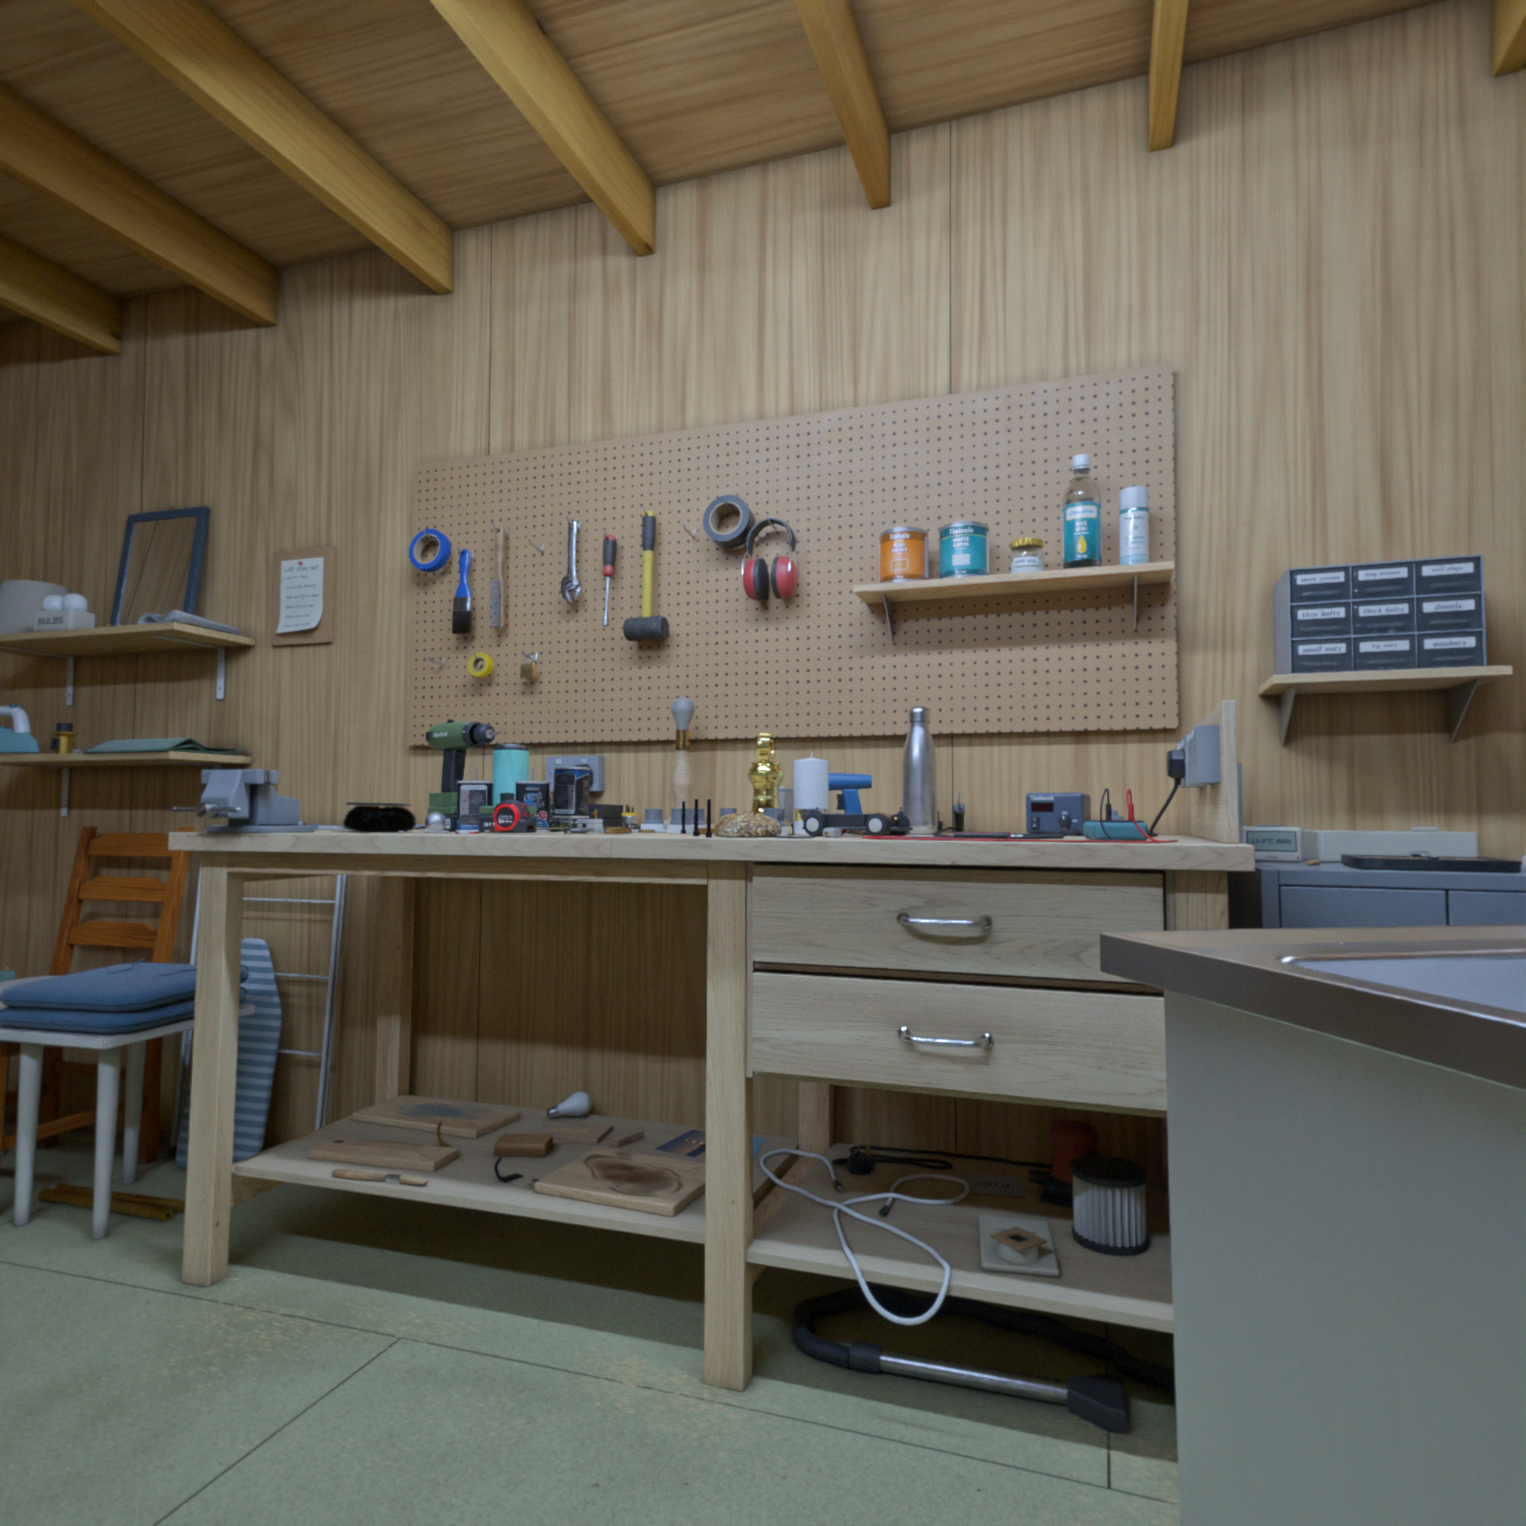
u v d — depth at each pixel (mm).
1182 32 1812
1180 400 2082
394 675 2697
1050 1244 1651
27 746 2807
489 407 2642
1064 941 1491
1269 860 1741
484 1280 2010
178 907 2778
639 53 2081
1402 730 1921
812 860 1583
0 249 2766
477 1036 2551
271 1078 2623
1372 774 1933
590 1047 2446
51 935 3052
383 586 2724
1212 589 2042
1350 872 1494
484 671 2514
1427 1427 611
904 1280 1561
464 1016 2567
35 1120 2322
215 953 2033
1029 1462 1461
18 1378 1689
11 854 3125
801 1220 1768
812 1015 1611
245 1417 1570
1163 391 2069
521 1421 1552
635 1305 1907
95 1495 1403
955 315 2247
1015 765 2150
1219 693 2027
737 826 1701
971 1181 1951
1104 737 2094
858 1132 2219
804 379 2357
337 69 2137
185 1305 1922
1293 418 2012
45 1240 2221
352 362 2798
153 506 3013
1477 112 1941
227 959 2036
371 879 2685
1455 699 1861
